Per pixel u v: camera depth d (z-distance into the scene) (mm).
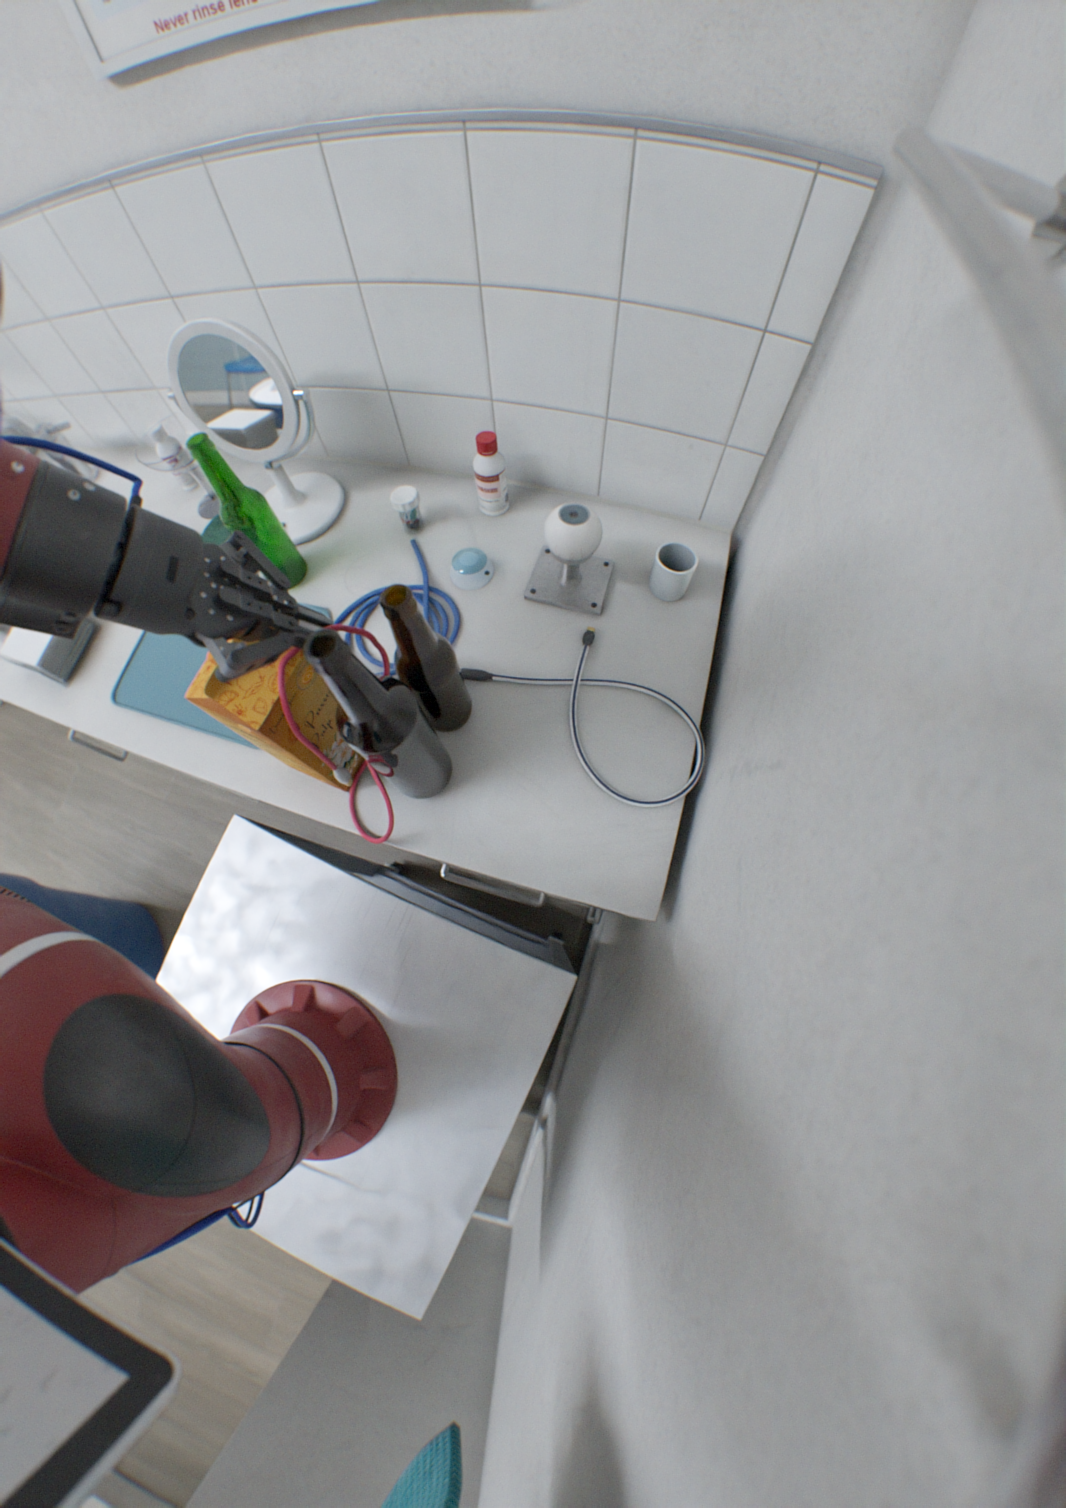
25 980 191
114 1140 176
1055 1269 61
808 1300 124
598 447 603
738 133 248
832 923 217
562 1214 536
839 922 211
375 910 551
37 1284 114
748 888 340
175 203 355
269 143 301
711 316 403
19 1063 166
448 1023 513
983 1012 114
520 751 574
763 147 252
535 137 285
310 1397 397
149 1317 871
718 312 397
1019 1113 90
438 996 522
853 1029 173
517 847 541
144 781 1365
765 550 532
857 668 258
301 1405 381
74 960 217
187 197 349
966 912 135
